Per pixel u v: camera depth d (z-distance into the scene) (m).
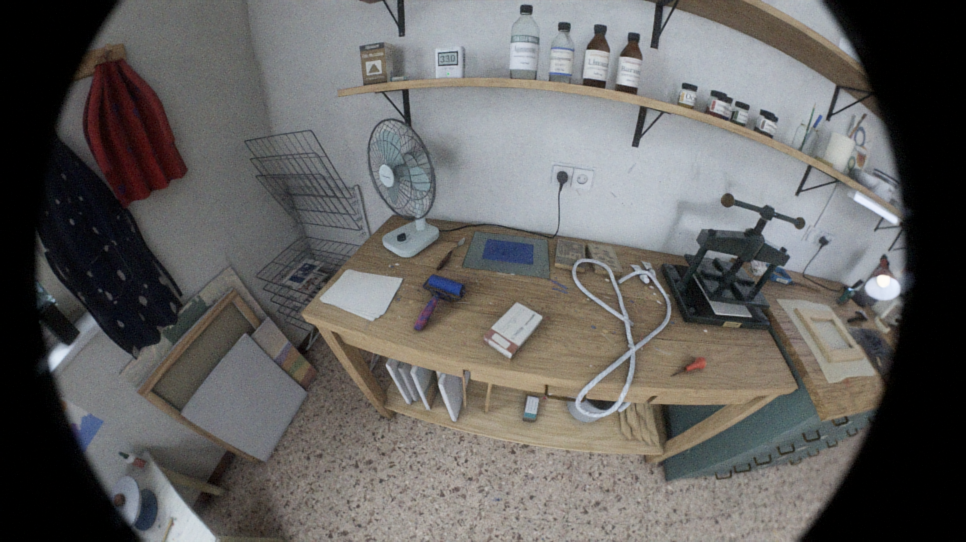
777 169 0.551
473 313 0.662
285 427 1.024
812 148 0.445
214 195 0.784
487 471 0.960
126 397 0.402
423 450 1.036
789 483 0.529
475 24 0.609
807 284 0.607
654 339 0.569
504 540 0.707
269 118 0.947
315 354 1.432
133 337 0.448
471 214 1.024
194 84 0.560
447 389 0.832
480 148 0.855
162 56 0.398
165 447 0.504
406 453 1.018
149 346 0.517
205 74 0.586
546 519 0.767
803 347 0.412
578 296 0.707
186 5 0.383
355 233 1.250
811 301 0.548
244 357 0.879
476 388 1.150
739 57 0.424
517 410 1.055
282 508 0.707
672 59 0.515
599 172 0.796
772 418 0.425
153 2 0.270
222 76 0.659
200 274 0.762
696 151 0.645
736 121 0.476
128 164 0.385
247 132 0.868
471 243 0.920
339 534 0.675
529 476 0.932
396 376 0.905
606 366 0.522
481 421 1.017
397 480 0.910
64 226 0.219
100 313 0.336
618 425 0.950
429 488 0.891
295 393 1.130
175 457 0.533
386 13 0.623
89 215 0.297
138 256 0.475
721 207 0.713
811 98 0.364
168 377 0.566
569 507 0.798
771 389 0.385
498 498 0.858
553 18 0.550
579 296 0.707
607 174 0.791
